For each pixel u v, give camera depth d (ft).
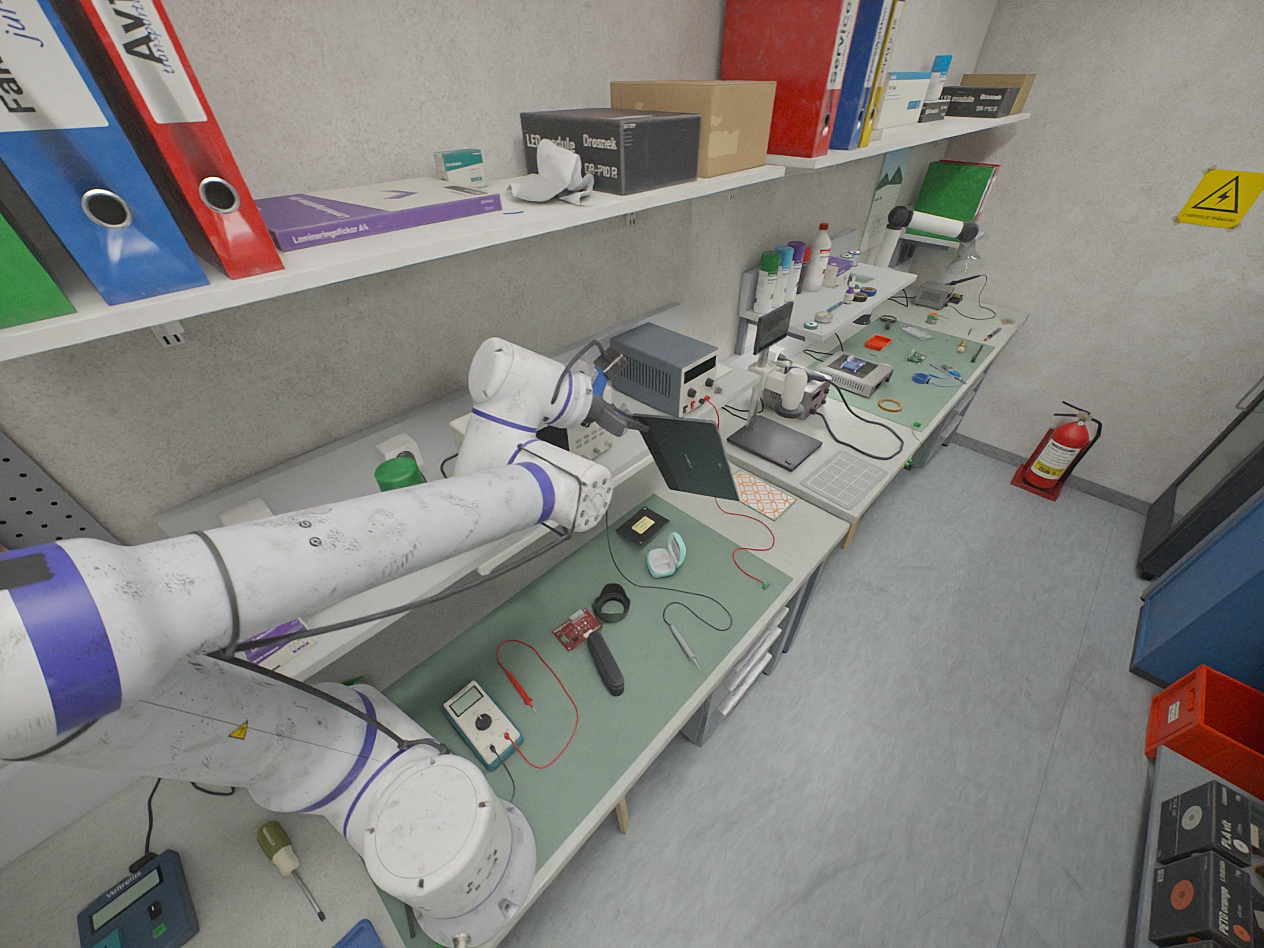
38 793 2.637
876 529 8.720
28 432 2.082
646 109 3.045
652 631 3.784
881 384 6.566
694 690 3.425
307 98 2.244
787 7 3.343
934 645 6.965
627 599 3.938
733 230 5.061
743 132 3.087
